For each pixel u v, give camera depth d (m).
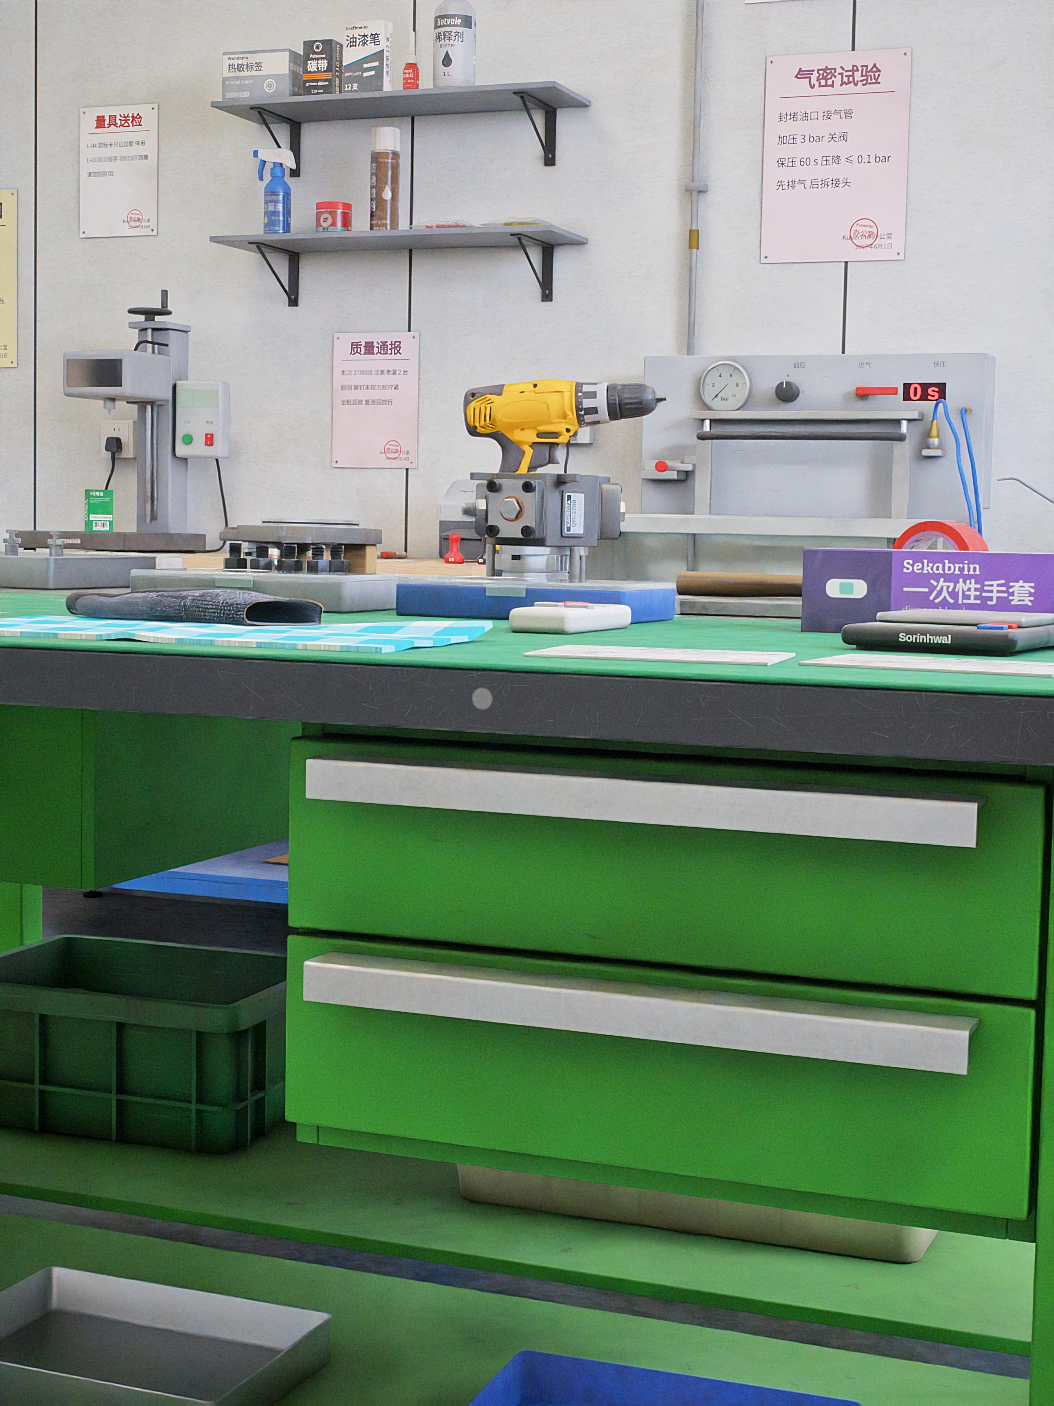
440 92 4.463
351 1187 2.281
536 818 1.261
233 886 4.255
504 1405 1.703
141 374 4.634
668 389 4.401
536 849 1.262
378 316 4.793
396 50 4.734
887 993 1.193
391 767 1.256
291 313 4.872
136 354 4.614
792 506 4.322
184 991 2.686
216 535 4.981
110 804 2.273
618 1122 1.255
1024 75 4.244
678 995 1.214
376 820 1.299
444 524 4.471
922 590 1.648
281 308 4.880
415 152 4.734
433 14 4.696
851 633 1.434
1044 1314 1.170
